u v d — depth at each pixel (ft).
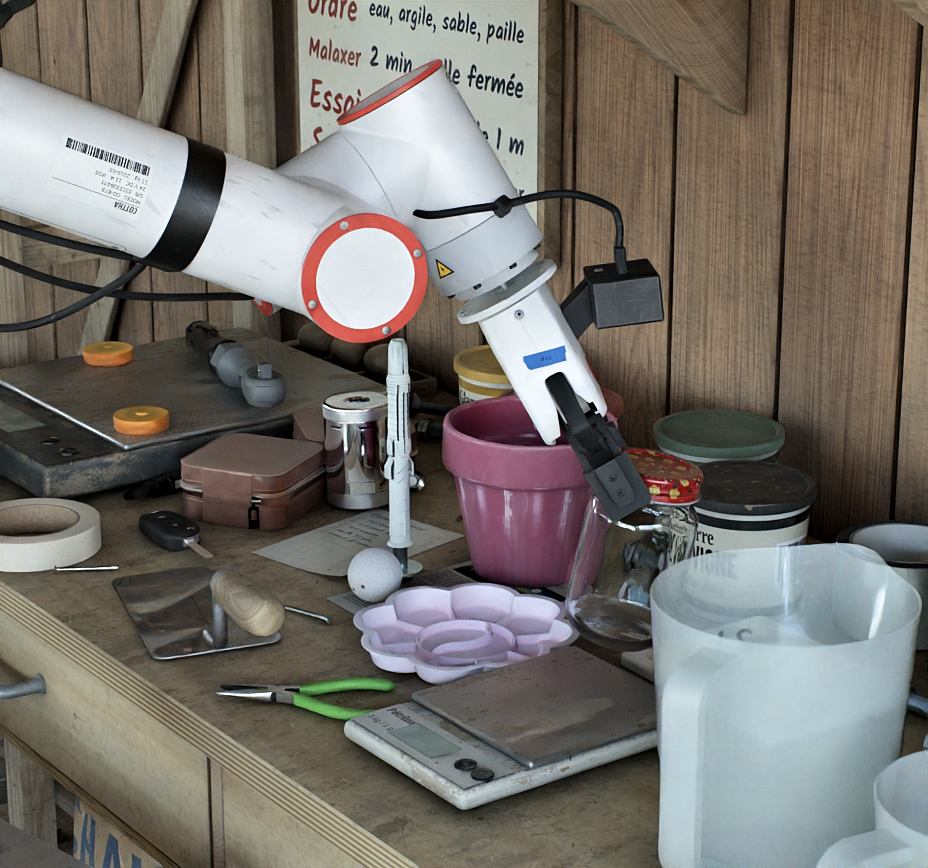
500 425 6.218
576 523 5.939
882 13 5.882
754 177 6.384
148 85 9.037
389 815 4.770
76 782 6.062
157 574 6.083
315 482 6.592
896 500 6.156
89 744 5.949
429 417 7.439
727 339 6.600
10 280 7.834
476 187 4.892
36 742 6.237
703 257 6.621
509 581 5.989
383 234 4.486
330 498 6.595
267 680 5.432
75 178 4.256
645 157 6.752
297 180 4.535
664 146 6.673
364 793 4.867
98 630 5.728
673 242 6.753
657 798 4.842
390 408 5.883
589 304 5.032
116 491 6.742
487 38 7.151
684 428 6.244
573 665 5.300
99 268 9.686
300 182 4.529
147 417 6.793
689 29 6.158
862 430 6.216
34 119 4.216
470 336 7.653
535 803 4.821
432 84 4.857
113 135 4.295
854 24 5.969
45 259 8.038
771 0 6.203
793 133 6.226
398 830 4.706
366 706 5.289
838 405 6.274
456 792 4.740
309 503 6.561
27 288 10.476
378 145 4.845
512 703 5.098
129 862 7.198
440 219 4.896
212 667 5.506
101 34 9.430
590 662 5.316
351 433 6.488
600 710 5.062
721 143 6.470
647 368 6.921
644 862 4.575
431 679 5.370
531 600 5.757
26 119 4.208
